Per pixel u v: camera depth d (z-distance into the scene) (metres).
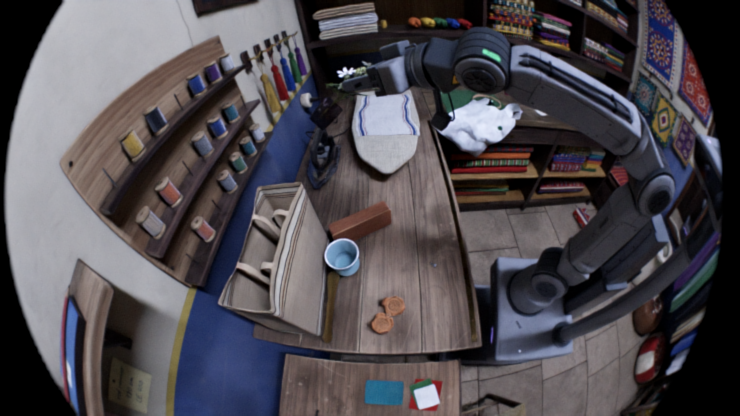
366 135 0.905
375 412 0.418
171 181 0.311
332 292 0.556
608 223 0.244
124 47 0.161
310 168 0.857
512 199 1.563
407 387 0.456
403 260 0.616
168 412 0.166
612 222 0.232
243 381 0.420
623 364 0.492
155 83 0.247
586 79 0.155
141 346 0.190
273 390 0.536
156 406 0.150
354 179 0.850
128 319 0.185
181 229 0.330
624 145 0.148
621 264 0.289
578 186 1.411
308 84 1.058
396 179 0.822
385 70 0.272
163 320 0.259
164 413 0.156
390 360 1.097
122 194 0.179
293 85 0.753
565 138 1.037
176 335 0.277
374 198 0.777
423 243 0.641
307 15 0.902
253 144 0.571
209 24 0.356
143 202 0.248
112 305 0.162
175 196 0.288
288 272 0.395
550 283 0.409
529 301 0.484
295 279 0.404
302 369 0.515
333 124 1.141
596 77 1.000
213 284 0.415
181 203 0.295
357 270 0.615
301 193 0.487
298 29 0.886
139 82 0.211
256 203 0.495
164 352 0.234
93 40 0.085
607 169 1.169
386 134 0.889
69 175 0.105
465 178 1.399
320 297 0.540
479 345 0.428
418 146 0.931
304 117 1.016
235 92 0.486
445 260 0.595
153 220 0.240
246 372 0.445
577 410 0.490
